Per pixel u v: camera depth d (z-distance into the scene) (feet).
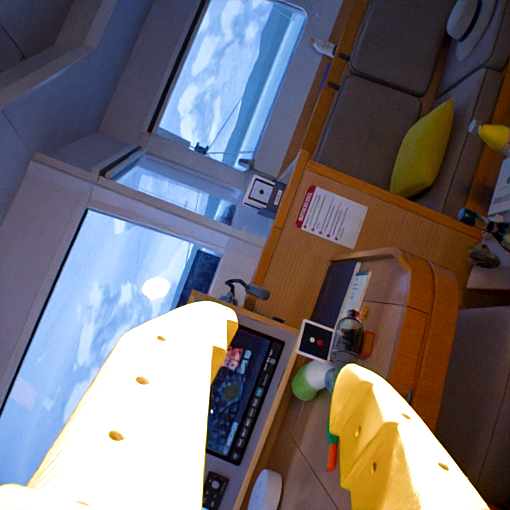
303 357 5.604
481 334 4.330
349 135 8.382
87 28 7.177
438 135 6.906
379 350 3.752
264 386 5.269
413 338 3.513
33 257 6.145
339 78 8.721
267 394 5.293
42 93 5.875
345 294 4.882
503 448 3.791
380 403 0.264
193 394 0.206
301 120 9.063
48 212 6.278
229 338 0.283
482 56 6.959
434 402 3.400
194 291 5.529
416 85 8.463
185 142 22.899
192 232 6.481
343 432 0.290
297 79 9.136
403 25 8.550
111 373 0.198
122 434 0.171
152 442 0.173
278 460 5.126
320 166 5.974
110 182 6.470
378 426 0.254
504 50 6.811
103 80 7.958
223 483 5.178
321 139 8.505
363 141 8.377
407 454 0.231
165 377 0.208
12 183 6.015
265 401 5.286
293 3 9.205
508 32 6.831
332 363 4.260
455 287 3.764
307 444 4.480
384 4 8.608
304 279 5.902
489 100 6.748
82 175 6.433
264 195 6.138
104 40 7.260
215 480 5.148
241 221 7.218
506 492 3.755
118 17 7.452
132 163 8.266
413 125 7.693
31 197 6.282
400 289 3.798
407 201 6.055
